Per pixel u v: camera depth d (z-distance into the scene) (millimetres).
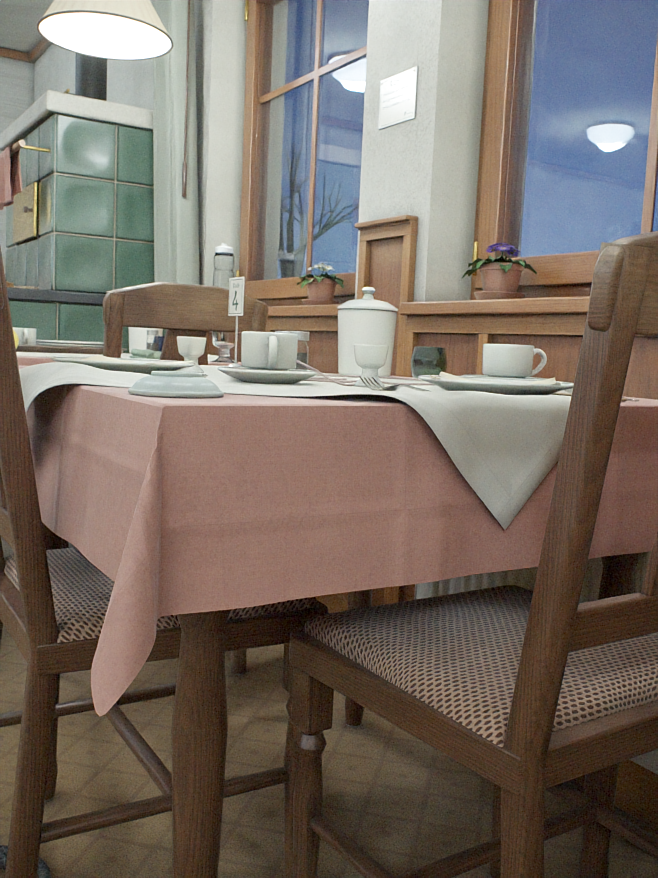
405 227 2037
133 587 696
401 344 2060
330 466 841
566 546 722
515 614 1087
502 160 1954
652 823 1474
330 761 1661
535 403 975
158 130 3096
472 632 1008
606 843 1255
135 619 691
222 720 881
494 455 943
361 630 1020
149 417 769
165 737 1730
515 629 1026
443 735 851
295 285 2768
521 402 965
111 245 3136
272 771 1197
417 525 899
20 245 3447
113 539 833
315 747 1074
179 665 877
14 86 5174
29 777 1008
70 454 979
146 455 773
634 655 968
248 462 791
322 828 1064
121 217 3144
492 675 887
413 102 2030
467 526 941
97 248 3112
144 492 722
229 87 3064
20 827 1009
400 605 1125
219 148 3070
